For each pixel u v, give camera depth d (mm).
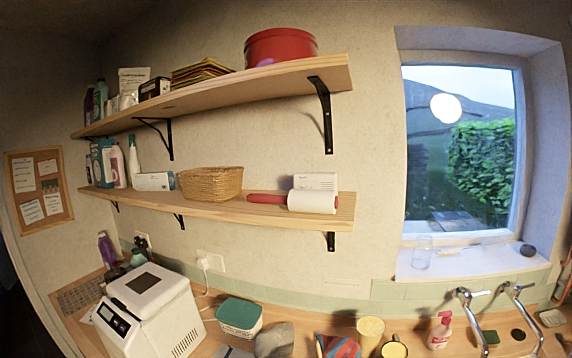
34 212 617
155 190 741
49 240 685
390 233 590
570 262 349
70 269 774
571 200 349
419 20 468
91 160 850
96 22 717
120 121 663
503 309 467
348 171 606
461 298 489
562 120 363
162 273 603
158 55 788
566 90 322
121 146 967
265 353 567
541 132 478
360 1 511
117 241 1137
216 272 848
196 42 711
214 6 664
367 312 646
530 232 526
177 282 566
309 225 421
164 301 489
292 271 719
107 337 359
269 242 729
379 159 573
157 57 791
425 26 473
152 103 522
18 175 542
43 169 685
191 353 541
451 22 435
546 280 393
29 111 588
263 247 741
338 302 676
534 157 529
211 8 669
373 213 599
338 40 555
